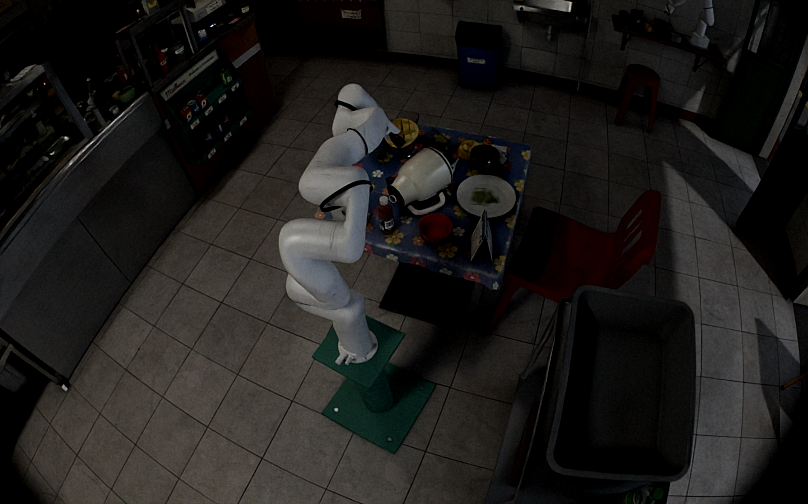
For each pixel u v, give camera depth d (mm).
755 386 1414
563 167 2681
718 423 1355
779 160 1704
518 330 1923
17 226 1420
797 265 1708
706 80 2649
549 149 2818
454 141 1762
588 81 3217
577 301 1013
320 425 1674
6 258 1357
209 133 2609
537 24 3052
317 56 4105
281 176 2843
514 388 1719
